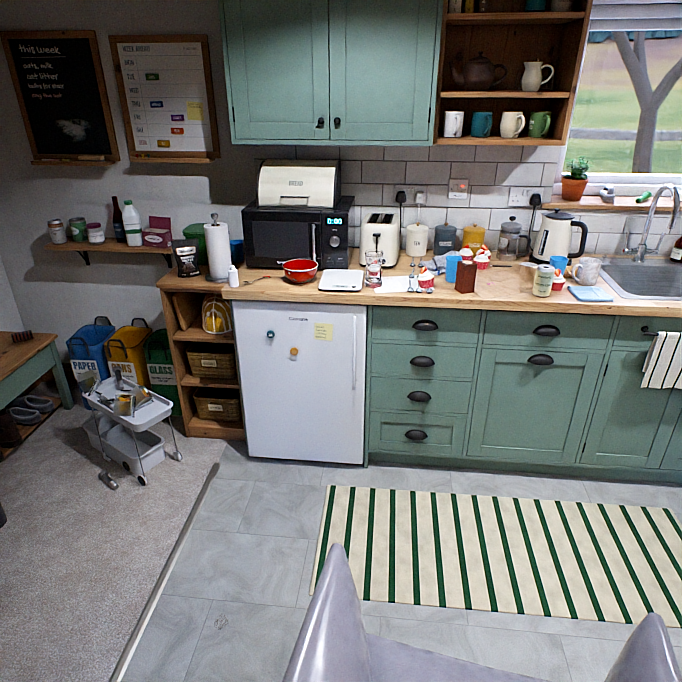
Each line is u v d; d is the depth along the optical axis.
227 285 2.059
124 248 2.473
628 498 2.245
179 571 1.924
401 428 2.296
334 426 2.295
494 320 1.996
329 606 1.024
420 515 2.157
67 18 2.184
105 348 2.647
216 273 2.224
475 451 2.303
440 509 2.187
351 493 2.272
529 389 2.130
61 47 2.233
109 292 2.791
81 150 2.435
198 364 2.467
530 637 1.694
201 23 2.138
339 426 2.292
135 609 1.788
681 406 2.082
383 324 2.057
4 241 2.715
